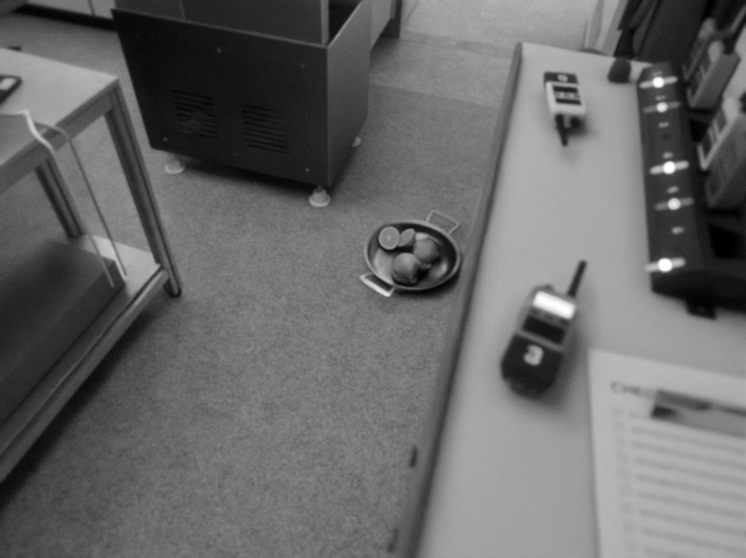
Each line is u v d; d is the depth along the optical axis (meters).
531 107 0.907
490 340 0.593
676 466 0.504
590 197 0.761
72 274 1.470
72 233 1.686
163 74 1.821
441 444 0.512
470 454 0.507
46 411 1.330
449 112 2.547
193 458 1.415
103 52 2.747
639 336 0.606
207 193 2.091
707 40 0.823
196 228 1.964
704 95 0.804
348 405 1.536
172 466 1.398
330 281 1.832
